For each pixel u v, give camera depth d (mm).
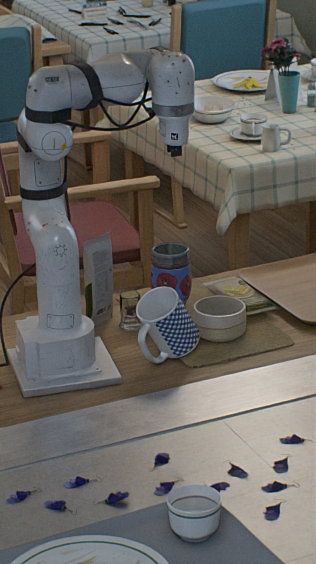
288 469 2491
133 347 2936
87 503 2411
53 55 5864
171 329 2821
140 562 2216
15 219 4511
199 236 5982
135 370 2843
